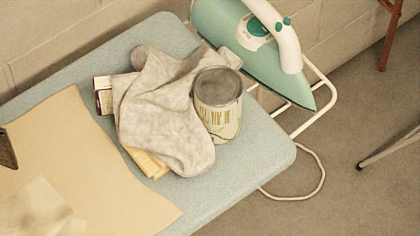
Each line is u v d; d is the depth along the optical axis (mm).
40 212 1379
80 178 1413
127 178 1413
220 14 1515
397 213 2354
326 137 2475
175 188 1405
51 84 1505
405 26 2676
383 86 2563
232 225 2337
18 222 1369
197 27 1567
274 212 2357
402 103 2533
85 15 1666
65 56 1713
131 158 1433
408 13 2646
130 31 1563
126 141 1387
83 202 1391
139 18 1782
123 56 1535
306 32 2299
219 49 1503
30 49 1631
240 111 1408
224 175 1417
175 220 1377
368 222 2341
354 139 2472
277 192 2387
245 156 1435
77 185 1406
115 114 1417
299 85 1468
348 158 2441
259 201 2373
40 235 1336
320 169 2423
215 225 2337
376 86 2563
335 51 2499
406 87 2562
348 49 2547
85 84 1505
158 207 1387
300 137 2475
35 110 1478
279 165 1430
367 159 2353
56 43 1665
